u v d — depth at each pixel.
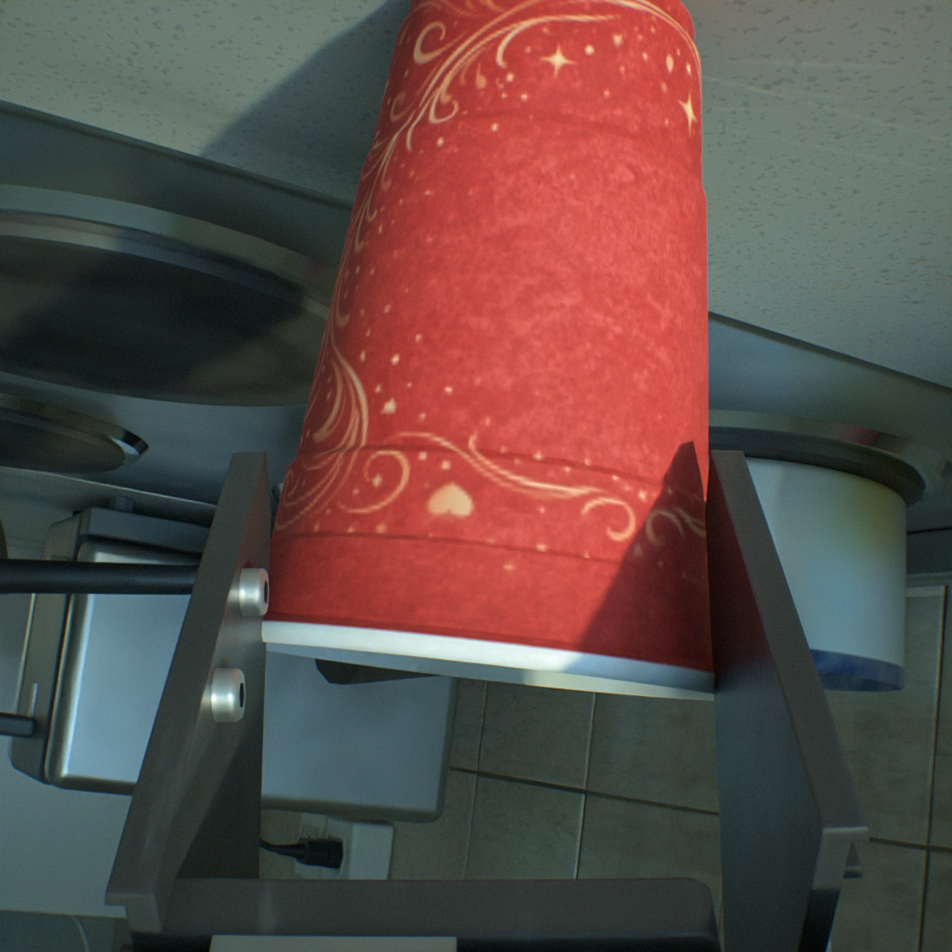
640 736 0.865
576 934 0.123
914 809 0.652
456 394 0.185
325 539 0.186
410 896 0.127
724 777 0.178
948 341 0.373
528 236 0.190
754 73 0.240
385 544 0.180
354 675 0.382
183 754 0.136
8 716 0.873
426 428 0.185
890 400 0.440
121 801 1.358
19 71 0.273
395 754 0.930
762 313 0.370
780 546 0.483
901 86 0.237
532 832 0.955
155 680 0.857
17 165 0.325
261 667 0.184
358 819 1.155
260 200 0.331
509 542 0.178
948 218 0.291
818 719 0.140
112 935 1.867
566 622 0.175
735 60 0.236
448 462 0.182
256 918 0.125
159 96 0.278
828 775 0.133
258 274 0.370
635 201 0.196
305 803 0.896
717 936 0.124
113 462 0.681
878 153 0.265
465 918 0.125
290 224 0.346
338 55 0.252
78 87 0.278
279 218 0.342
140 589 0.761
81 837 1.335
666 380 0.195
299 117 0.281
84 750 0.830
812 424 0.476
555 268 0.190
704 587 0.194
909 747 0.664
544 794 0.951
